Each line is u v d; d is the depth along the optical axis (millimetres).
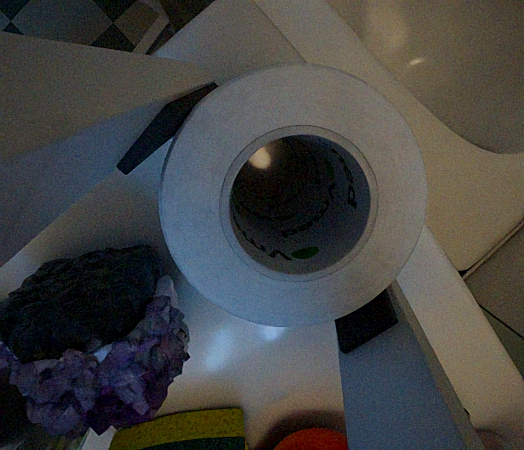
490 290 380
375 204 52
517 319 324
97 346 78
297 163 116
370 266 55
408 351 50
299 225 79
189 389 148
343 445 139
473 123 544
